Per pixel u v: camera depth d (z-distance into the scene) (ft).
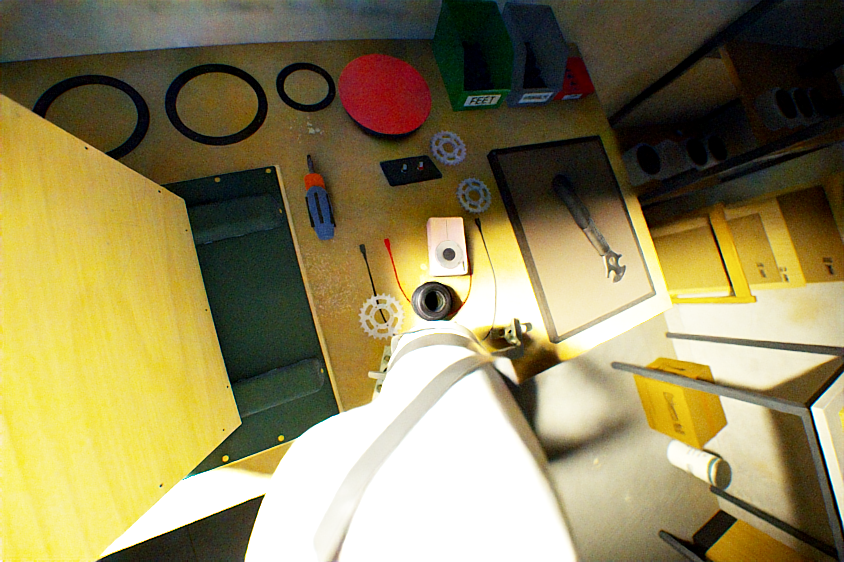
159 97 0.989
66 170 0.450
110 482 0.378
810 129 1.609
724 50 1.934
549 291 1.265
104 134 0.924
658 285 1.516
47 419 0.328
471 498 0.170
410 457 0.211
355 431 0.278
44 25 0.823
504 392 0.310
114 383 0.435
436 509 0.172
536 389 4.310
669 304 1.520
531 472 0.193
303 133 1.114
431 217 1.206
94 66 0.943
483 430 0.215
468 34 1.311
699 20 1.709
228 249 0.936
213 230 0.841
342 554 0.190
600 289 1.347
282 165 1.074
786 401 2.592
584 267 1.339
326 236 1.002
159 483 0.456
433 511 0.171
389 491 0.194
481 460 0.190
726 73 2.562
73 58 0.928
